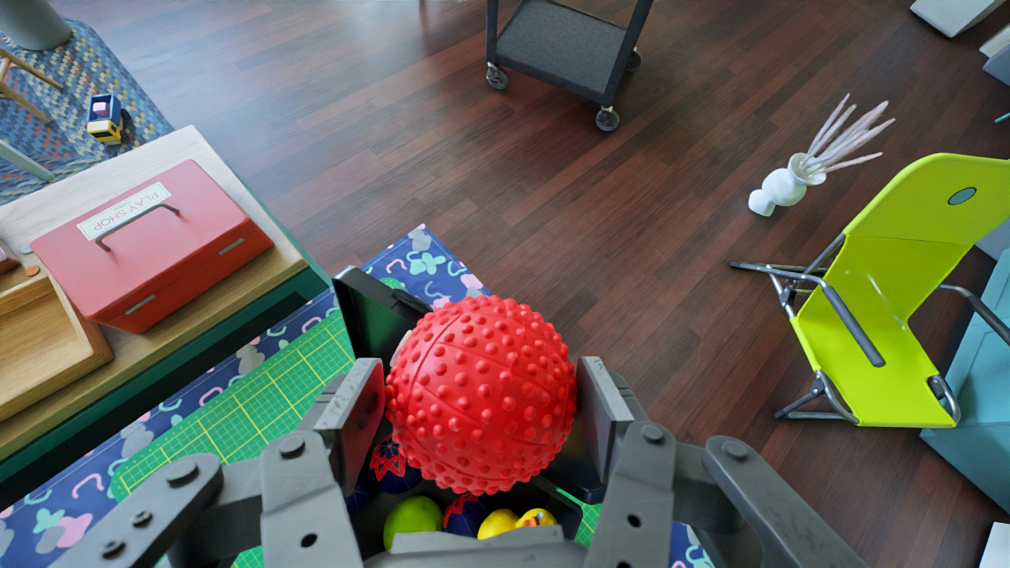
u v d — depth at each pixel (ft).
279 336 1.914
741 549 0.283
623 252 5.499
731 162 6.510
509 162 5.893
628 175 6.097
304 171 5.359
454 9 7.195
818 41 8.345
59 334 1.849
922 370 4.473
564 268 5.270
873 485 4.617
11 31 5.284
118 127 5.108
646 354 4.918
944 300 5.901
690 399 4.754
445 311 0.411
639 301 5.213
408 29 6.810
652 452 0.287
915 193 3.634
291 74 6.041
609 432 0.329
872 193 6.648
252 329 2.292
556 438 0.393
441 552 0.210
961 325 5.750
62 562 0.192
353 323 1.208
